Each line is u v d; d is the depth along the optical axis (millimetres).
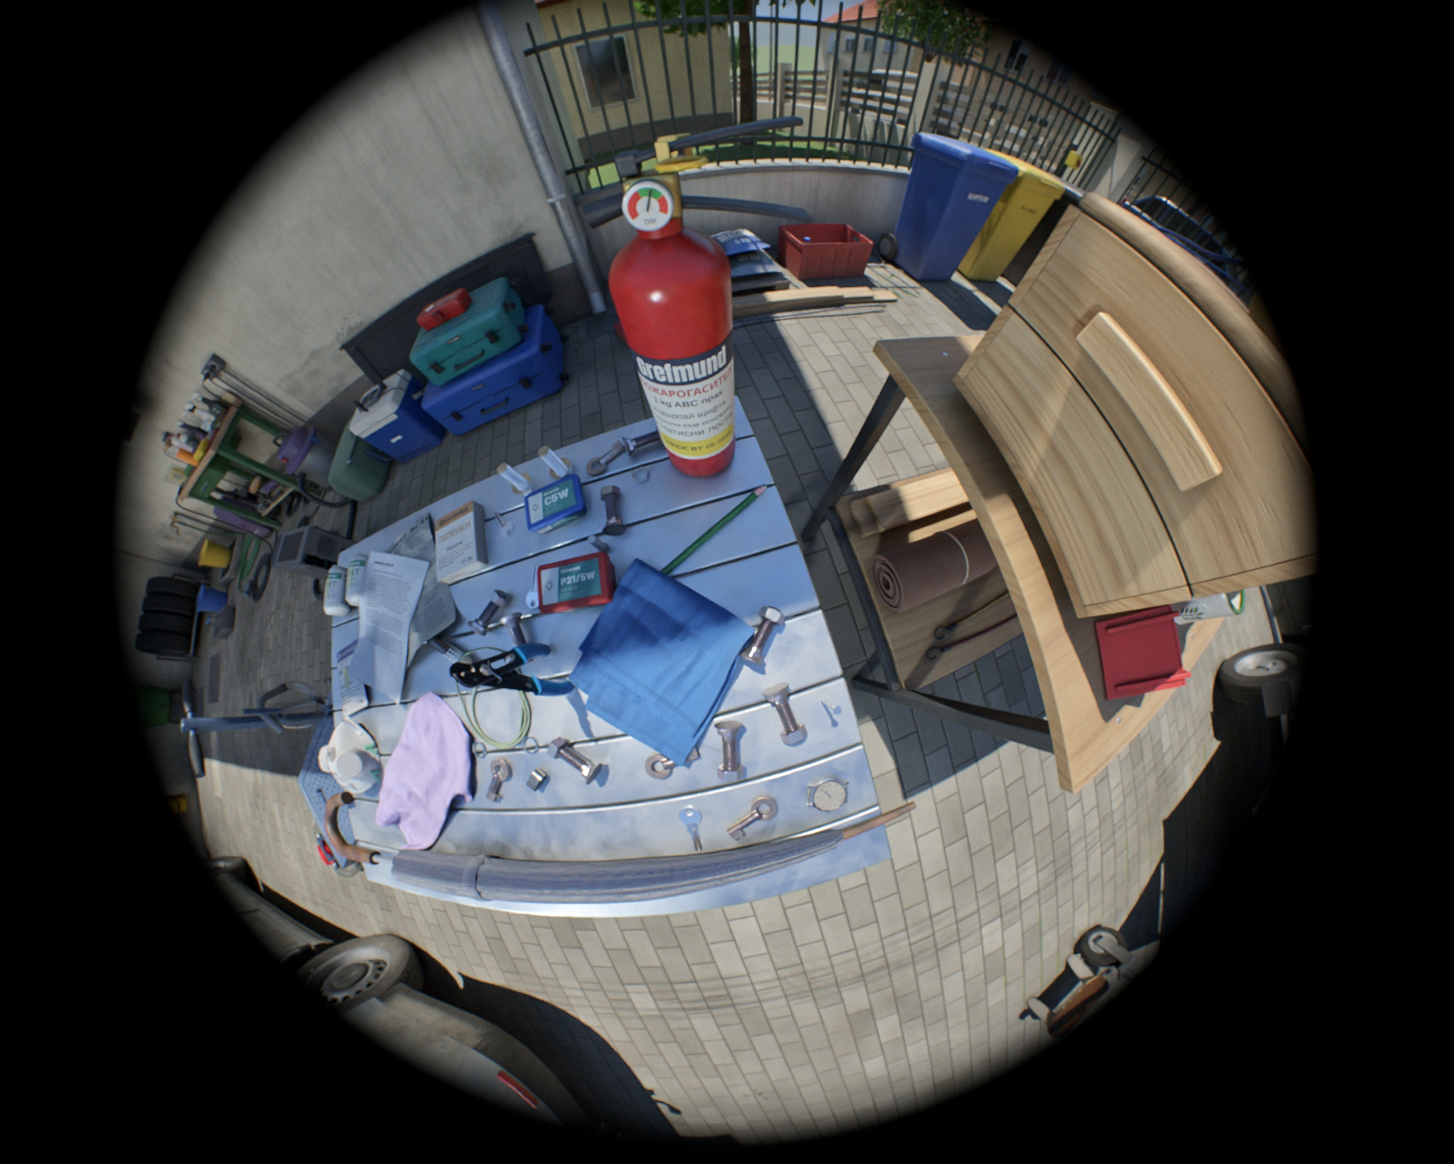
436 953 566
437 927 621
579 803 262
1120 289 90
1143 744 638
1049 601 231
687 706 285
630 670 299
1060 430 184
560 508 337
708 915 686
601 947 641
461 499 385
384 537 382
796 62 616
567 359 1442
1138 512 132
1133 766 620
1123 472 138
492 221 882
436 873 194
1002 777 737
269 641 1093
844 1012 481
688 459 322
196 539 1114
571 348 1470
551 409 1332
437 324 920
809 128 967
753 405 1242
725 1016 514
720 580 325
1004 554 255
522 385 1211
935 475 774
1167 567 114
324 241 539
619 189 1134
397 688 302
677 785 265
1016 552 249
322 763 221
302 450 1035
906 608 598
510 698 299
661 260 136
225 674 1033
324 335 877
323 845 564
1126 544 146
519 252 1052
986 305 1466
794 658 296
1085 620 219
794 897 691
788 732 259
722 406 259
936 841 701
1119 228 69
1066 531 203
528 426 1314
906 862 691
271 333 666
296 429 999
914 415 1188
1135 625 177
